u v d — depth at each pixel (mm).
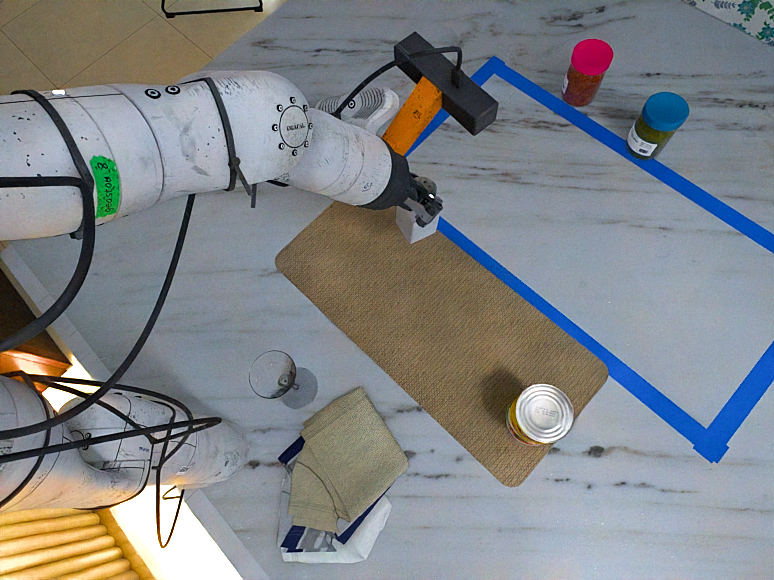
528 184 884
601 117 920
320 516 692
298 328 826
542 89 955
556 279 816
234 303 853
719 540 665
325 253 867
